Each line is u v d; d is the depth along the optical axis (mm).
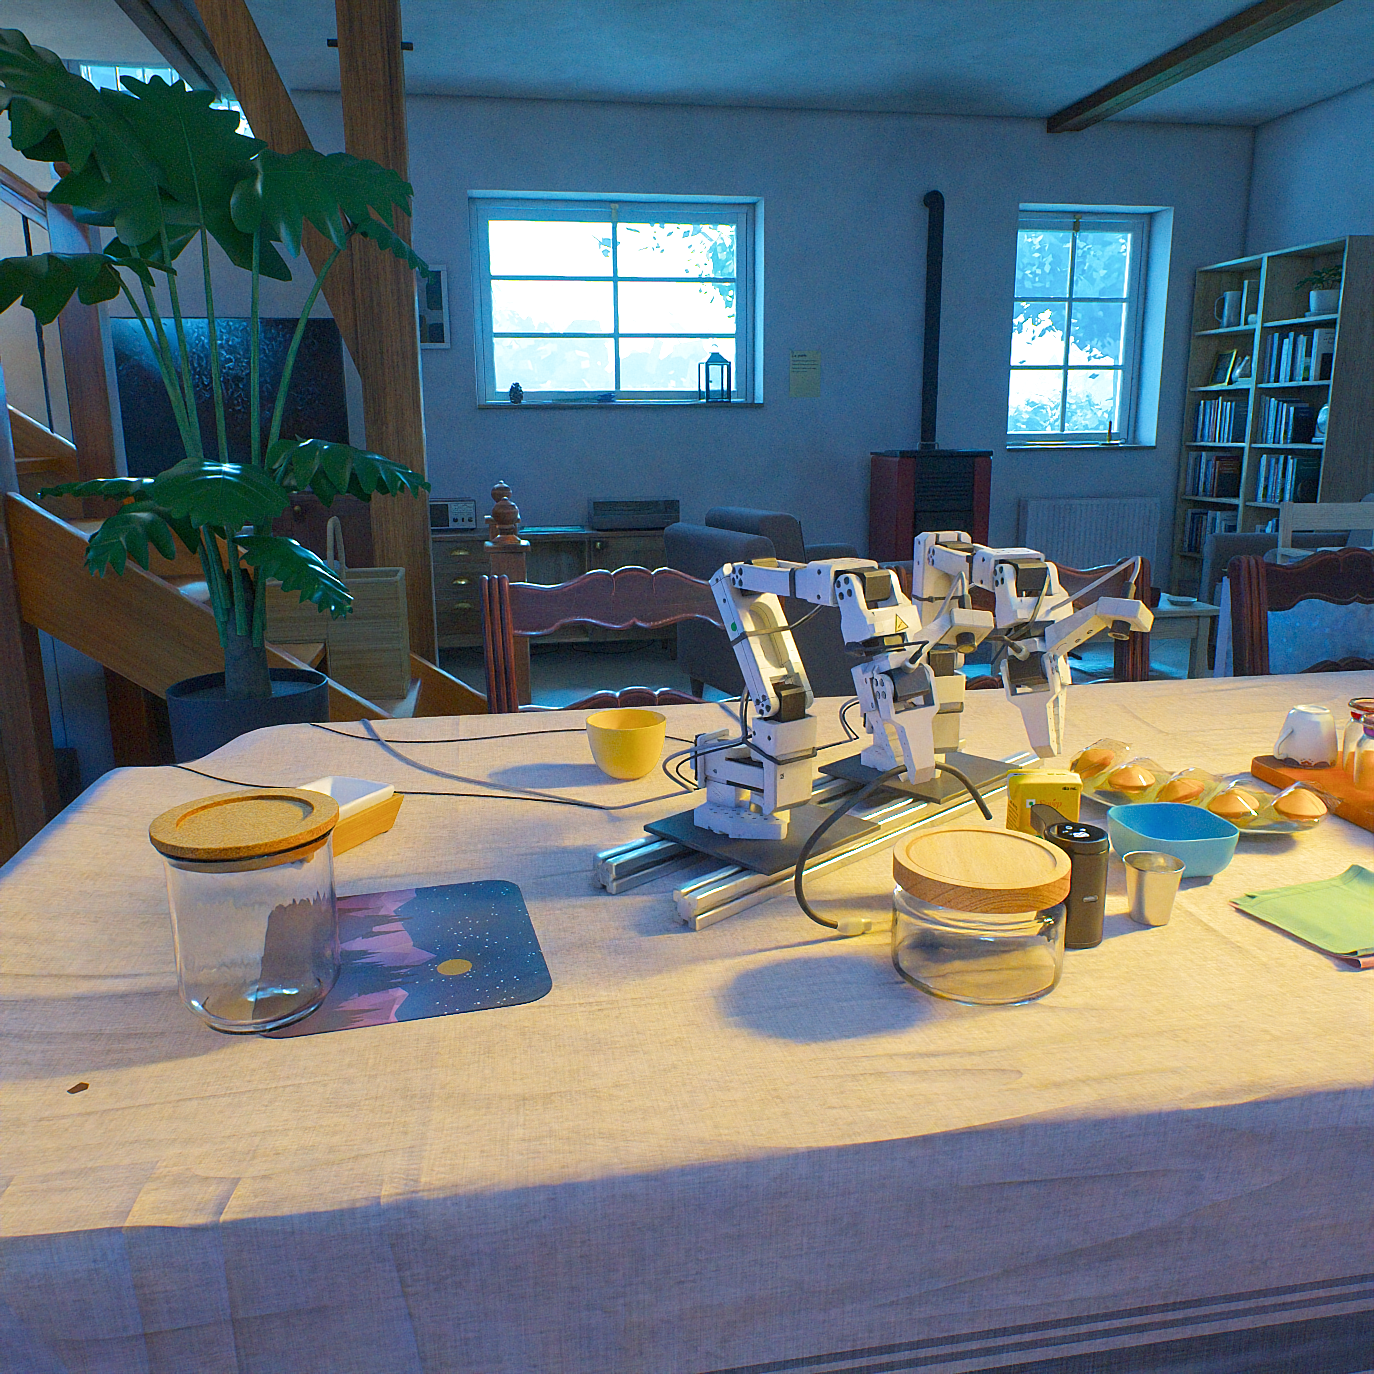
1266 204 6138
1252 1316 715
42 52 2205
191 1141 647
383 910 972
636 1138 626
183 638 2753
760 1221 618
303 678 2697
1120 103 5505
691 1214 608
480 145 5556
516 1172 594
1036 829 936
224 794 825
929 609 1161
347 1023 788
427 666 3715
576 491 5994
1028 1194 646
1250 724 1539
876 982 843
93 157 2151
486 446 5867
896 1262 648
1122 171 6121
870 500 6085
